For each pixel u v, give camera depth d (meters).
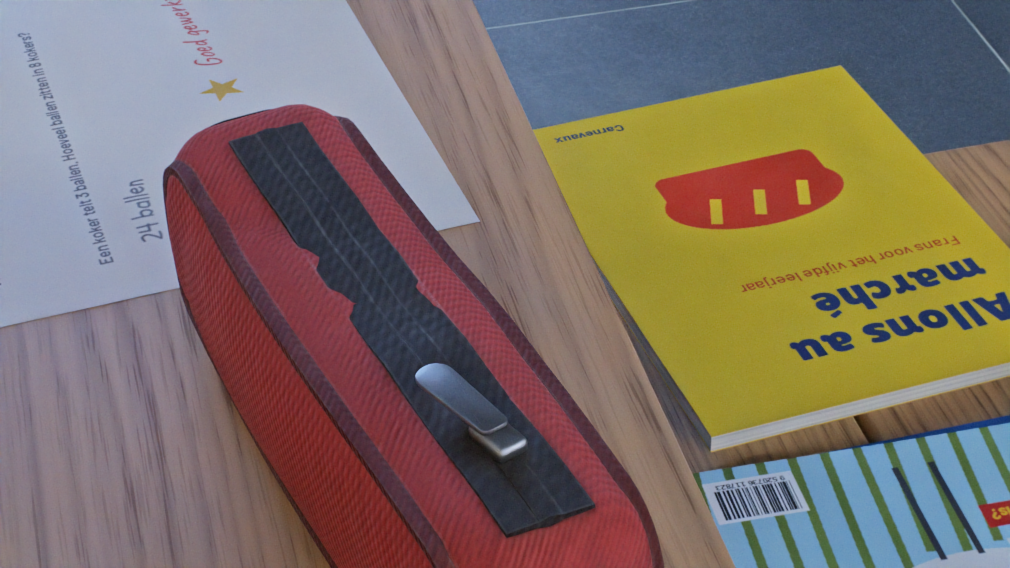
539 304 0.607
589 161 1.187
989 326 1.068
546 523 0.457
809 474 0.985
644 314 1.081
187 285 0.576
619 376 0.582
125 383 0.584
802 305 1.084
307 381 0.504
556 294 0.611
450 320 0.513
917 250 1.118
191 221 0.567
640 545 0.464
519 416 0.485
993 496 0.972
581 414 0.492
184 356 0.593
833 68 1.256
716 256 1.117
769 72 2.129
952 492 0.974
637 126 1.213
